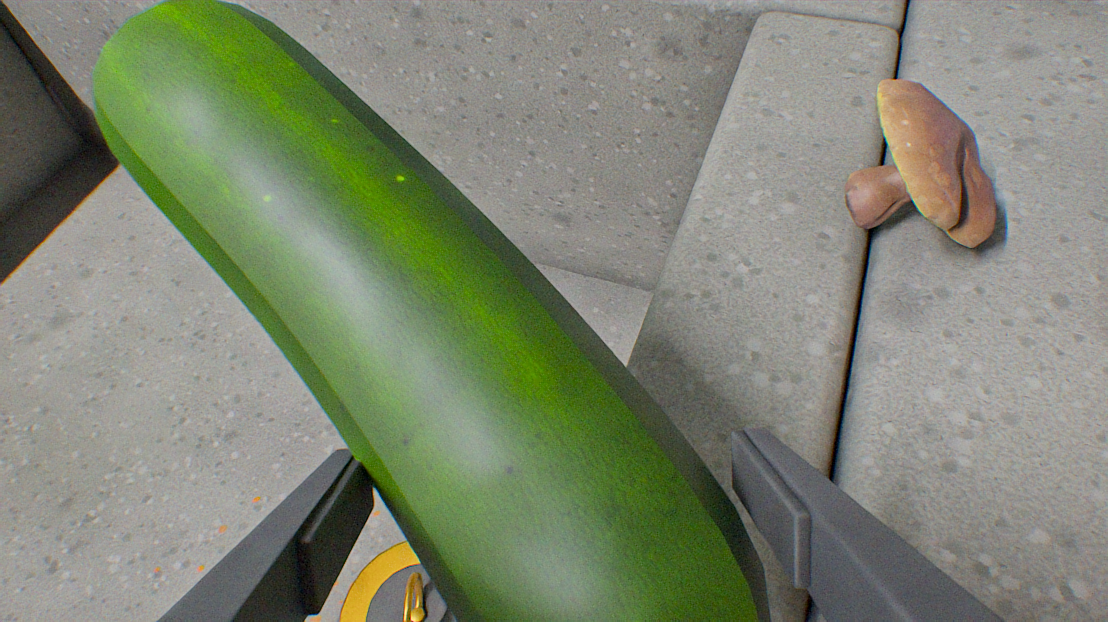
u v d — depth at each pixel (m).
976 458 0.192
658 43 0.366
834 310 0.225
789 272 0.235
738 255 0.240
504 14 0.385
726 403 0.207
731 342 0.220
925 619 0.067
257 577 0.080
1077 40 0.300
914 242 0.239
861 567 0.078
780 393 0.208
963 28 0.310
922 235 0.241
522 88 0.419
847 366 0.220
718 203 0.256
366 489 0.119
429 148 0.485
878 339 0.219
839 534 0.084
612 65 0.386
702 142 0.402
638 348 0.223
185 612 0.074
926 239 0.240
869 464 0.194
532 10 0.378
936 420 0.200
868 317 0.227
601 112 0.412
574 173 0.455
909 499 0.187
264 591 0.081
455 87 0.436
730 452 0.198
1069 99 0.278
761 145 0.273
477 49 0.409
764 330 0.222
